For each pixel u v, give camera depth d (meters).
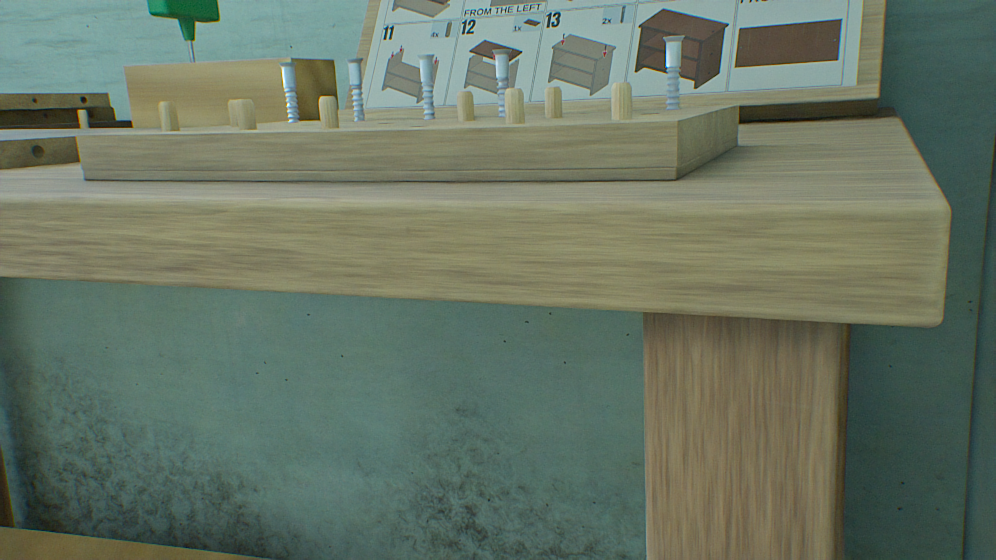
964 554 0.881
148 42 1.138
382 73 0.801
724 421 0.286
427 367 1.090
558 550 1.077
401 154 0.349
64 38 1.189
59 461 1.387
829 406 0.273
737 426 0.285
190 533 1.315
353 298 1.109
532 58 0.747
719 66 0.681
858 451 0.909
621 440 1.009
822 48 0.656
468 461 1.099
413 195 0.304
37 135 0.582
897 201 0.232
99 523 1.384
